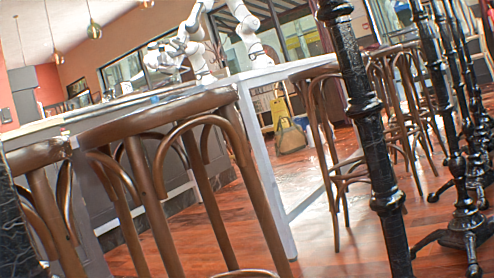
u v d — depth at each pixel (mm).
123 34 9259
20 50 8424
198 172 1153
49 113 10513
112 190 1007
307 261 1959
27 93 2935
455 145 1450
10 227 207
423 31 1414
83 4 7283
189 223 3350
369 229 2086
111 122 809
